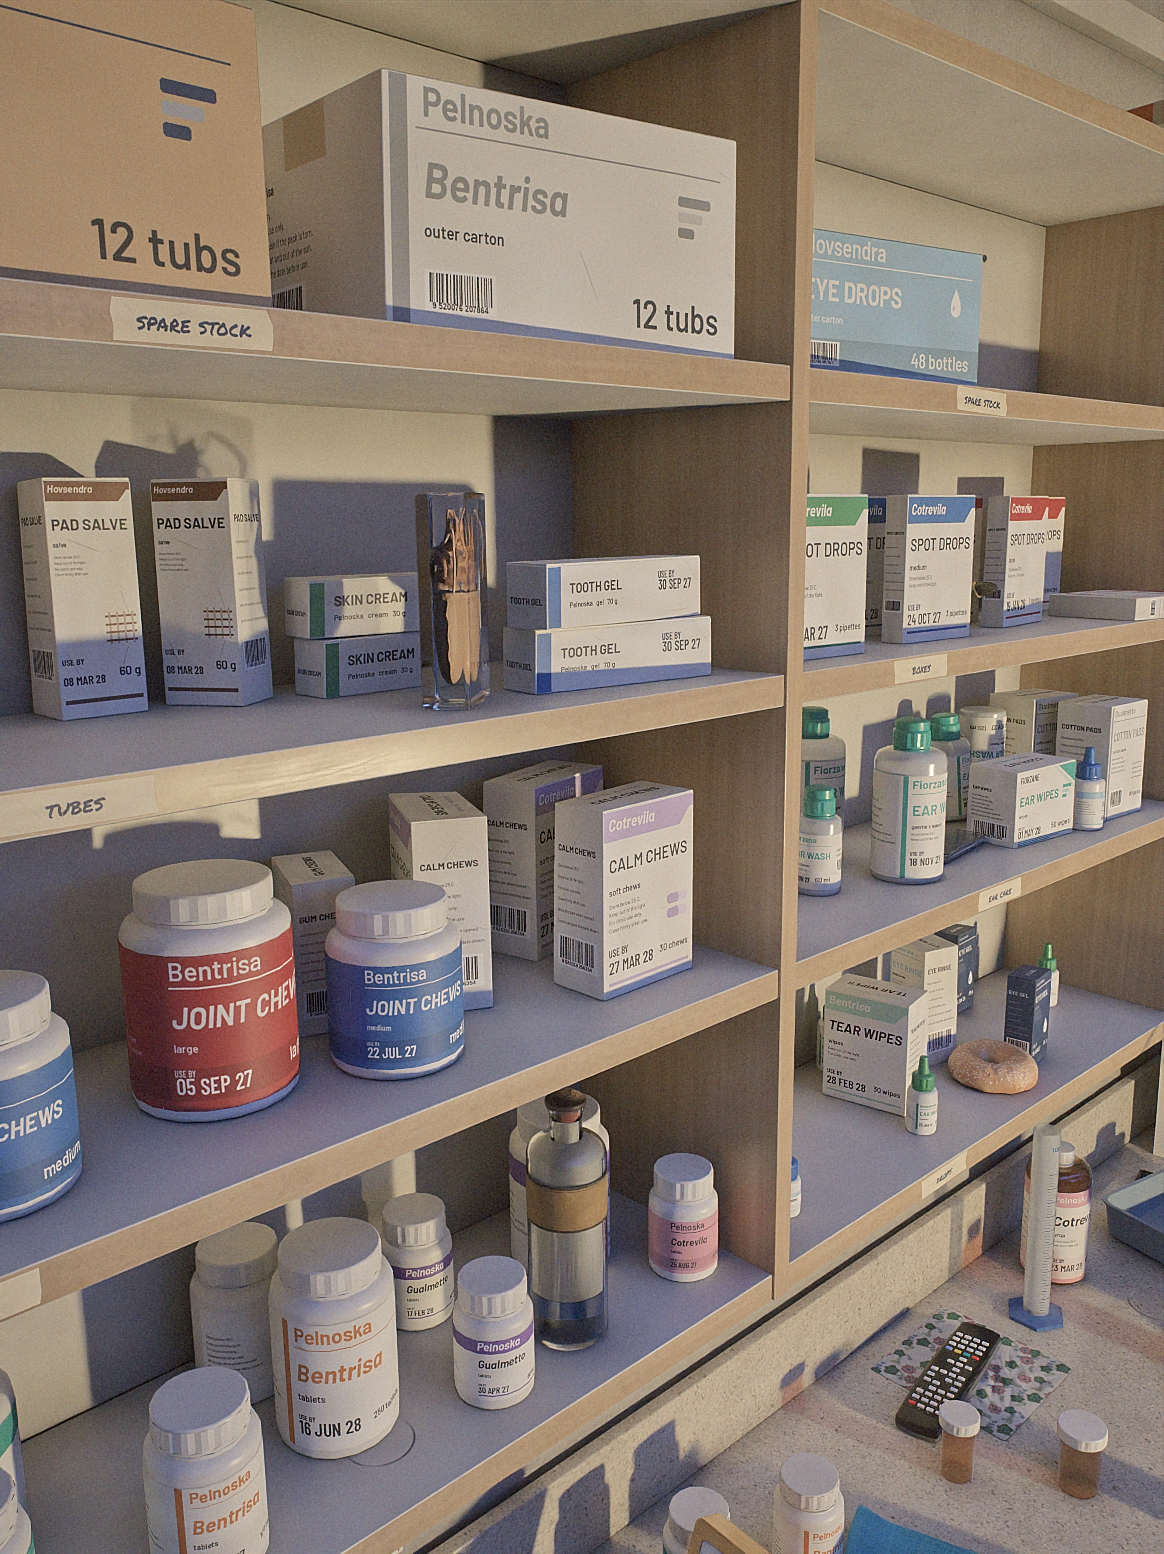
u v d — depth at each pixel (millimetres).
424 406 831
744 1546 986
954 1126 1168
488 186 673
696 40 832
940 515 1044
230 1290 798
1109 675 1420
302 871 796
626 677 810
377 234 645
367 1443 769
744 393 788
